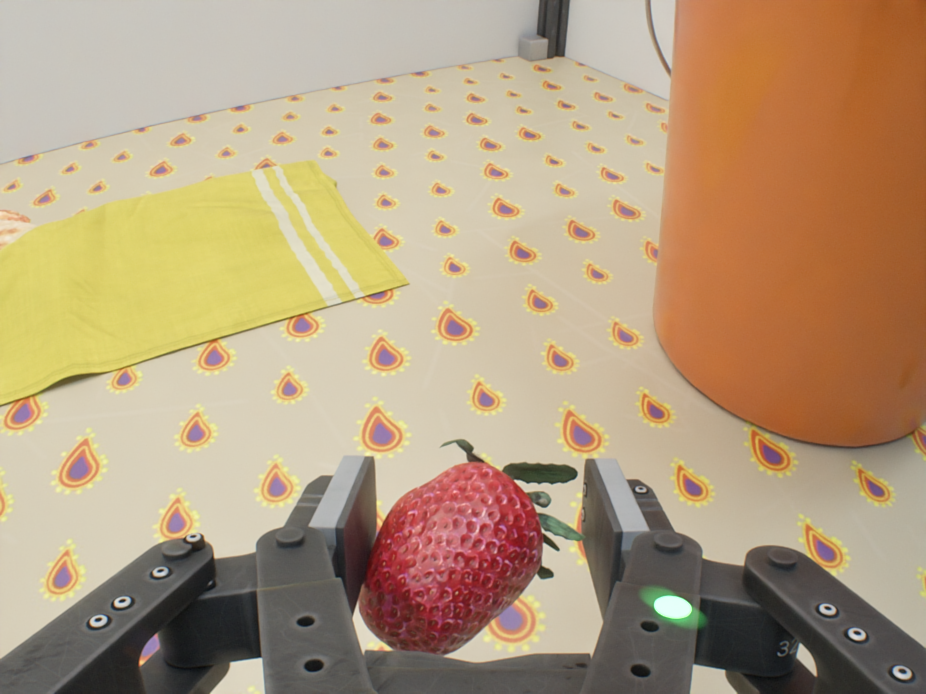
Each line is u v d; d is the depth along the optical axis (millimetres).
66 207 534
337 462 332
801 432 338
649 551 110
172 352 393
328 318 422
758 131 263
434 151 624
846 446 345
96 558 282
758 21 240
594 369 391
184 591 99
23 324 395
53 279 412
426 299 440
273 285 445
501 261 478
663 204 368
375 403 365
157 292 437
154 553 107
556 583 282
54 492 308
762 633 102
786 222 273
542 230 514
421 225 515
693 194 318
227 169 589
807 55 229
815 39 224
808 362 307
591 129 678
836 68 224
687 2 282
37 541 286
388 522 146
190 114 689
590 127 683
